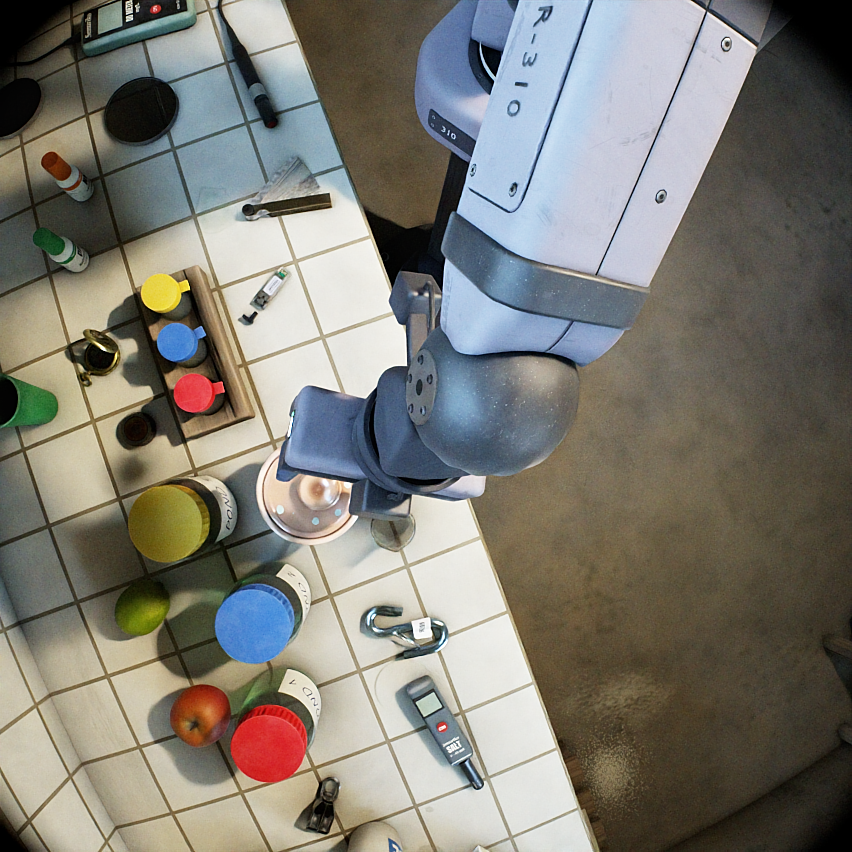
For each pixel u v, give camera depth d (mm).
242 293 592
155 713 574
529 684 615
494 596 613
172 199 586
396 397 227
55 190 573
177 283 522
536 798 614
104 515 573
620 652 1505
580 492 1501
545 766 615
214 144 592
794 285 1584
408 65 1478
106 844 532
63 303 572
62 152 574
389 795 597
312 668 592
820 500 1578
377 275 607
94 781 564
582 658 1494
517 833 611
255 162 596
